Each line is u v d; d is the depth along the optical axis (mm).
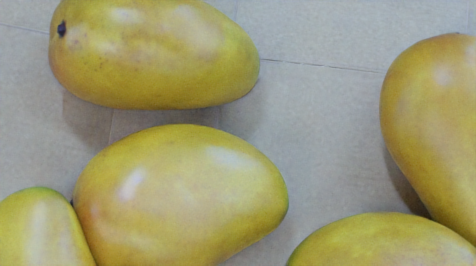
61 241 795
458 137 836
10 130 903
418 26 949
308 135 919
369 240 817
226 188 834
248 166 850
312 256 832
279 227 894
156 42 834
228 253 845
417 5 955
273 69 937
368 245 815
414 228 818
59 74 863
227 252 843
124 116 923
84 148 910
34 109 912
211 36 849
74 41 843
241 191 839
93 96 862
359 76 935
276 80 934
